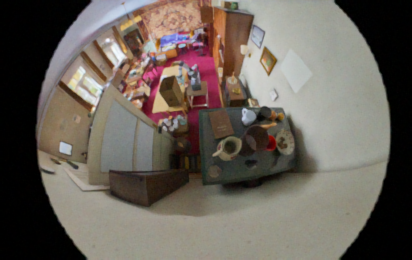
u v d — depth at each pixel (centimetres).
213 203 45.9
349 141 19.8
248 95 183.6
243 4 78.3
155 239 13.8
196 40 332.3
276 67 84.0
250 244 12.9
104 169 47.5
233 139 50.1
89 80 146.5
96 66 142.7
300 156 67.6
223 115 72.0
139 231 14.8
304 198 24.5
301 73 53.1
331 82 27.7
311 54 34.8
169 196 57.2
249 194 52.5
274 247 9.2
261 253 8.8
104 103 50.8
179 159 215.3
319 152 46.0
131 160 87.4
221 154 54.1
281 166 63.9
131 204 31.9
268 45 82.0
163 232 18.1
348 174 14.6
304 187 34.3
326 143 39.6
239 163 65.8
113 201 26.8
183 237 17.4
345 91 18.6
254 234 16.4
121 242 6.8
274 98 99.0
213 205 43.1
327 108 36.6
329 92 31.9
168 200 49.0
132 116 95.5
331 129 34.9
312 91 47.4
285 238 10.4
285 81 76.8
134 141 95.9
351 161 16.6
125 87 323.6
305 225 10.8
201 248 13.3
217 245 14.4
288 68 66.6
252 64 138.9
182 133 245.2
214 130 68.6
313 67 38.6
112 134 63.4
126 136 84.0
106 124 55.9
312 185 31.4
